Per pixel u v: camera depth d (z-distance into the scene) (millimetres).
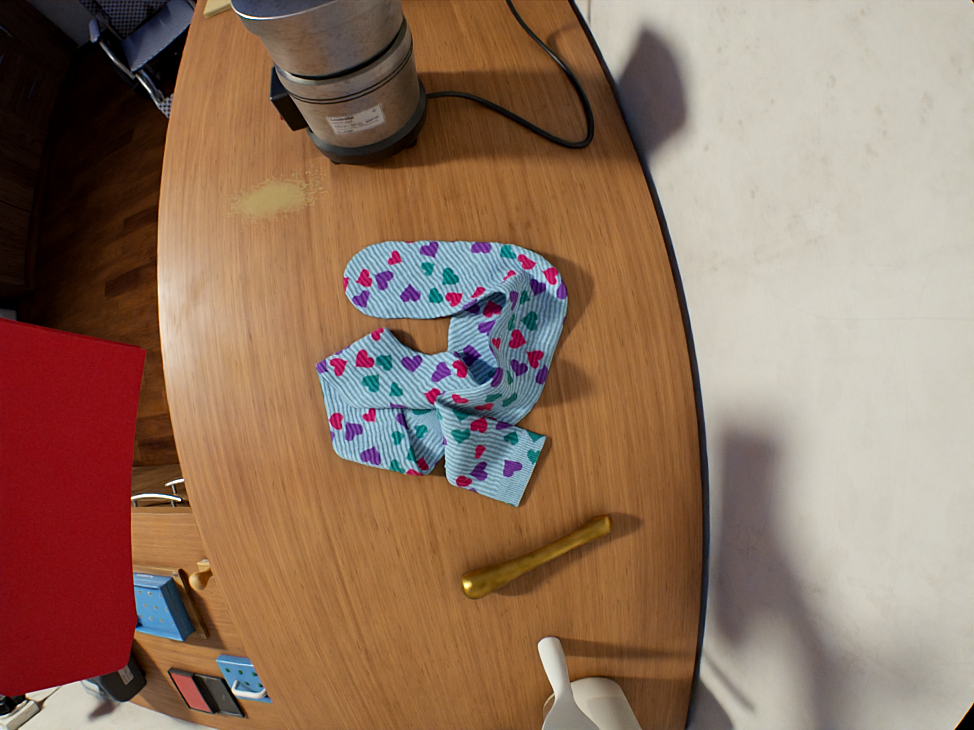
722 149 251
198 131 372
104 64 1324
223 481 358
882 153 111
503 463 356
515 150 370
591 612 353
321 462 359
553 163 369
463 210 367
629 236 367
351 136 309
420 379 345
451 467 342
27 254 1212
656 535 356
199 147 371
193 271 366
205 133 372
